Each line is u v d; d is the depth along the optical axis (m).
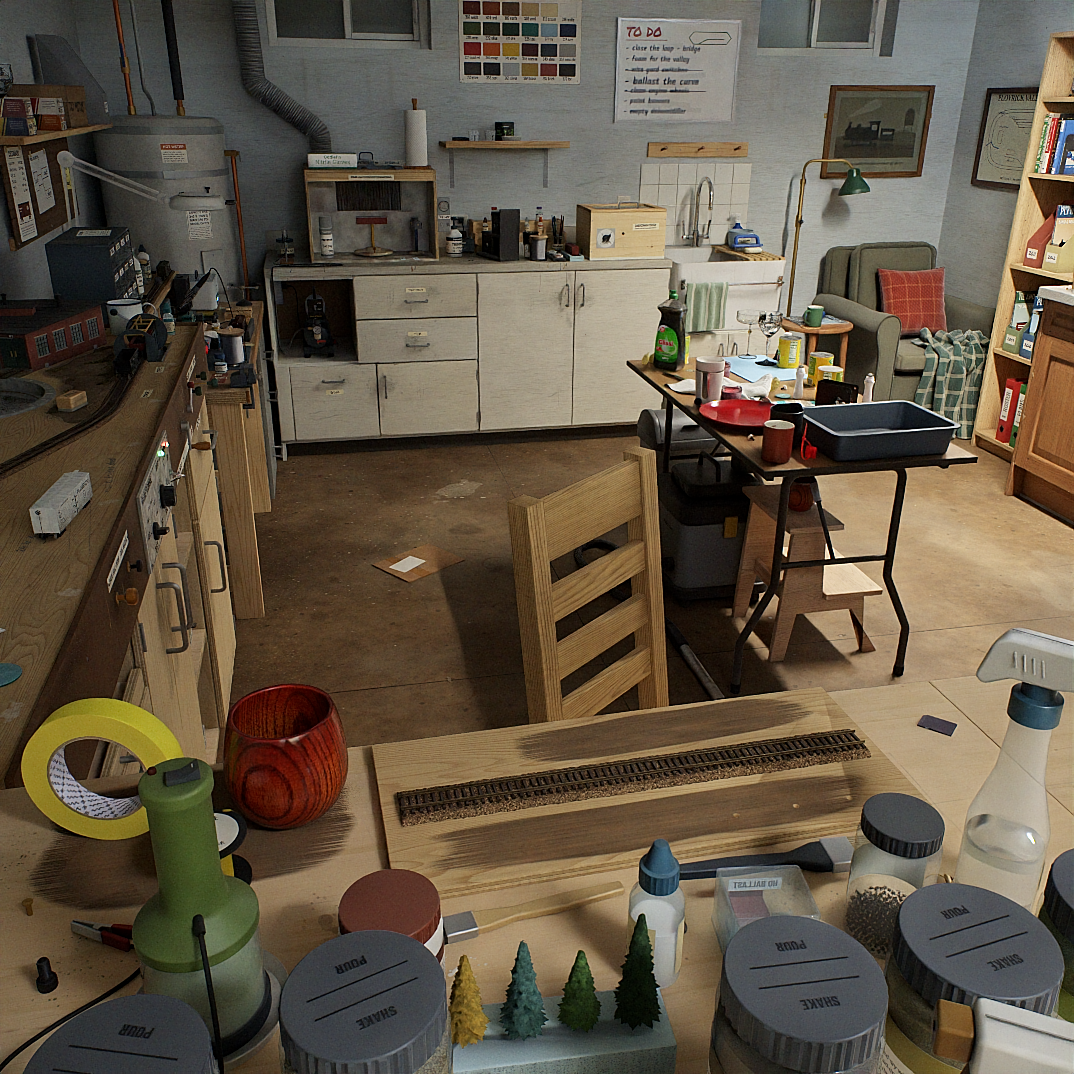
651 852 0.681
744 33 5.172
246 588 3.384
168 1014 0.498
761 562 3.364
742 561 3.388
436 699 2.980
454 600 3.564
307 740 0.818
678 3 5.051
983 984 0.520
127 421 1.914
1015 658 0.701
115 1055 0.477
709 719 0.995
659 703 2.093
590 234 4.816
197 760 0.613
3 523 1.460
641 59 5.104
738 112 5.316
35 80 3.760
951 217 5.711
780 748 0.945
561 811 0.866
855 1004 0.507
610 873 0.815
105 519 1.477
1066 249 4.544
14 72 3.491
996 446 5.064
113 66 4.647
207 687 2.596
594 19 4.996
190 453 2.374
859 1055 0.498
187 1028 0.491
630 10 5.016
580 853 0.818
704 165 5.377
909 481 4.718
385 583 3.683
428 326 4.782
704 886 0.803
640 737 0.966
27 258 3.439
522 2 4.896
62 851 0.835
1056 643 0.691
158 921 0.634
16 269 3.300
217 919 0.636
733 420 3.000
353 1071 0.476
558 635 3.340
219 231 4.554
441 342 4.824
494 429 5.068
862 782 0.908
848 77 5.369
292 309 5.189
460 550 3.956
